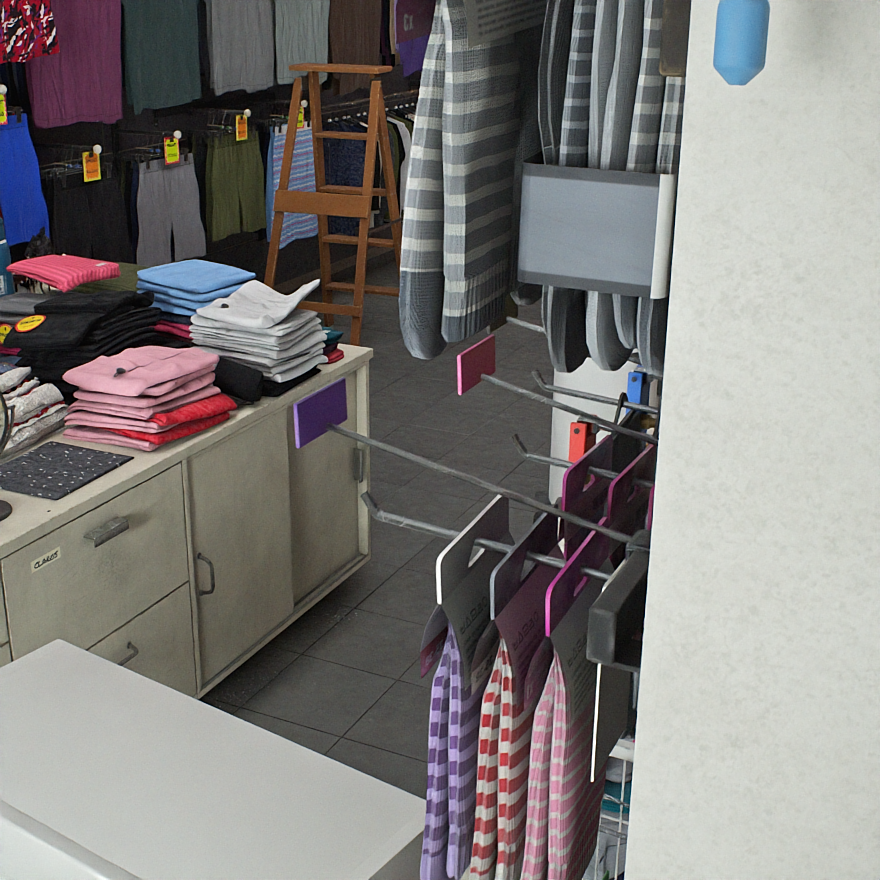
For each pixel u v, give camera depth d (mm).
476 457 4903
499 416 5351
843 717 557
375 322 6731
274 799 1653
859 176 482
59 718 1824
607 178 616
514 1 626
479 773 748
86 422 2941
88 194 5043
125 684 1913
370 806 1642
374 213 6895
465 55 607
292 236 6436
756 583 555
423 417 5329
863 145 478
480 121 627
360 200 5754
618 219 619
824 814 576
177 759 1734
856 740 557
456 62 605
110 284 3665
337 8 6430
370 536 3872
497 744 745
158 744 1767
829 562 537
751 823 594
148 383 2872
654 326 635
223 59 5617
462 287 641
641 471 854
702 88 497
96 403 2951
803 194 493
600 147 632
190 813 1624
